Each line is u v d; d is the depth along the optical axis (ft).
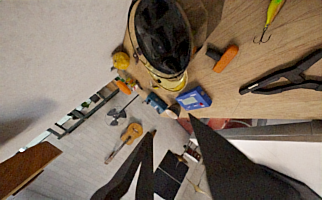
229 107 0.907
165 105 1.571
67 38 0.583
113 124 5.862
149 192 0.296
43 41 0.499
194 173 9.809
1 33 0.370
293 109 0.619
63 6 0.445
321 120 0.610
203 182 8.712
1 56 0.424
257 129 0.913
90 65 1.006
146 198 0.284
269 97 0.649
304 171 0.785
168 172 8.364
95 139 6.090
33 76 0.618
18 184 0.661
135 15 0.351
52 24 0.469
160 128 8.485
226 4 0.463
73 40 0.624
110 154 6.427
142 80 1.512
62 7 0.445
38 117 1.067
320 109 0.543
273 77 0.530
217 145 0.173
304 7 0.360
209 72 0.767
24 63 0.516
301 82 0.494
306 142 0.602
